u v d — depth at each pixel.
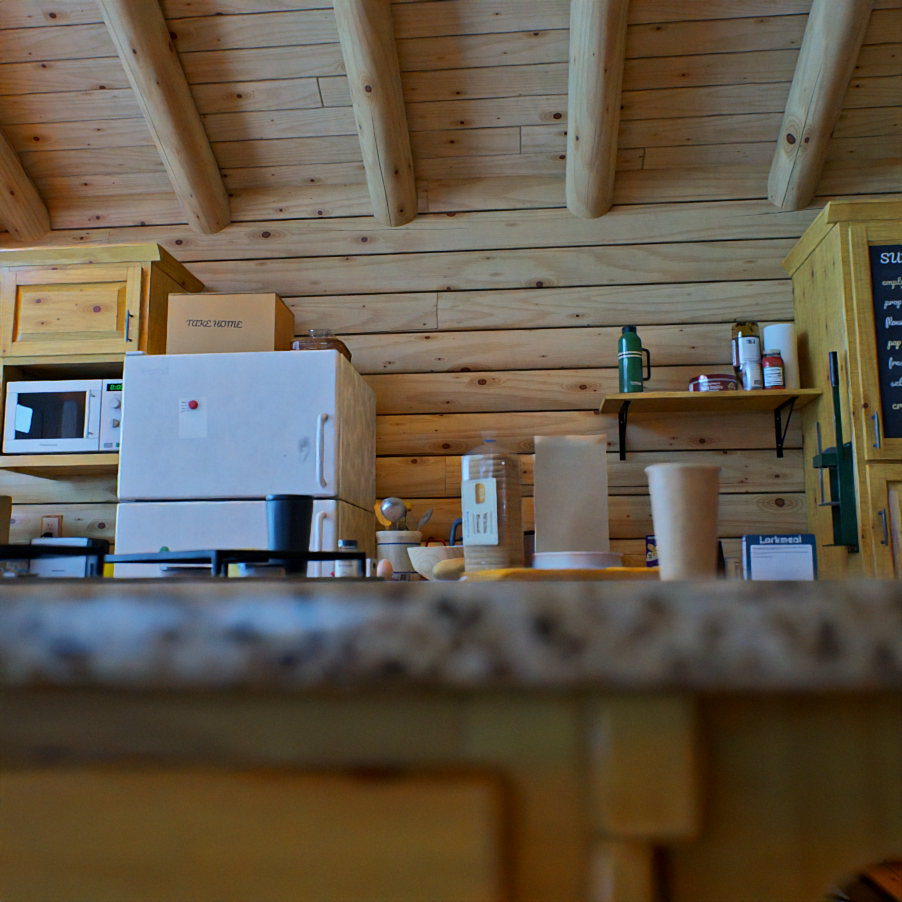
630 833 0.270
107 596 0.265
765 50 3.360
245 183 3.945
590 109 3.364
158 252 3.419
